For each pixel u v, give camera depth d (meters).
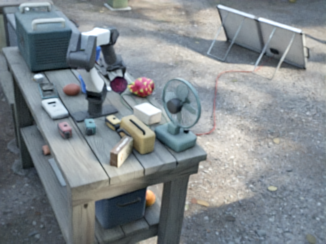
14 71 2.116
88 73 1.565
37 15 2.209
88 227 1.628
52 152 1.577
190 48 4.782
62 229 1.851
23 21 2.112
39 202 2.450
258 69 4.374
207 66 4.364
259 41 4.654
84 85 1.952
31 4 2.217
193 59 4.505
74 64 1.513
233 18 4.624
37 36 2.017
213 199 2.588
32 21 2.123
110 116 1.732
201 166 2.869
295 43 4.254
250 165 2.927
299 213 2.548
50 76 2.099
